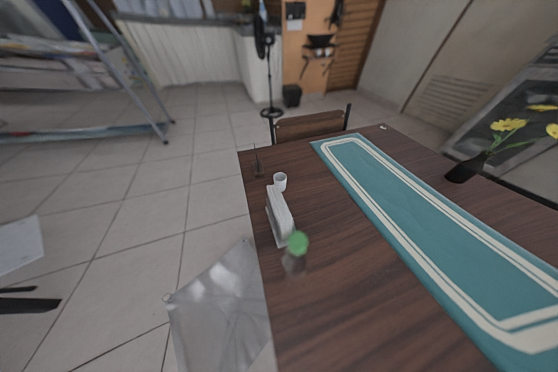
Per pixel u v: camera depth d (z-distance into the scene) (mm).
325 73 2896
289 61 2589
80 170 1729
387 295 348
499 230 450
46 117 2445
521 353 309
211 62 3386
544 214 484
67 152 1927
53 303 974
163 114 2637
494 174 1473
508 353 307
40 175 1681
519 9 1628
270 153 693
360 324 318
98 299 992
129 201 1453
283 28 2310
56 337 909
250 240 1186
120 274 1068
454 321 328
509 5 1665
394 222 459
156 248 1166
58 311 974
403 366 289
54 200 1477
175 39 3032
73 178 1652
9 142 1838
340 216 475
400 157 660
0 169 1735
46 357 871
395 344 303
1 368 870
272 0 2462
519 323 332
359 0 2483
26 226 1309
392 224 454
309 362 287
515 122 430
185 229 1257
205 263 1087
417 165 625
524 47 1622
